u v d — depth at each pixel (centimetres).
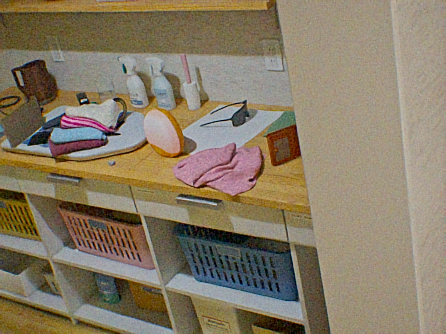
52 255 304.6
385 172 85.2
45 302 330.0
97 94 320.9
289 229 219.9
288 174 225.9
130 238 277.0
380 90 80.2
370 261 93.2
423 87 87.3
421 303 93.4
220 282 263.3
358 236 92.2
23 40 333.1
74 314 317.9
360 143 85.1
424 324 97.7
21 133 280.2
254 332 265.8
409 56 82.4
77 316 316.8
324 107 85.3
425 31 85.8
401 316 95.0
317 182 91.5
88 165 259.3
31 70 314.3
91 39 309.3
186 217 242.6
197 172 230.1
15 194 352.0
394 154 83.4
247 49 268.3
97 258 297.0
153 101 300.8
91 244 295.6
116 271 286.1
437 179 95.6
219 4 238.9
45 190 278.8
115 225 277.8
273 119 262.8
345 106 83.7
